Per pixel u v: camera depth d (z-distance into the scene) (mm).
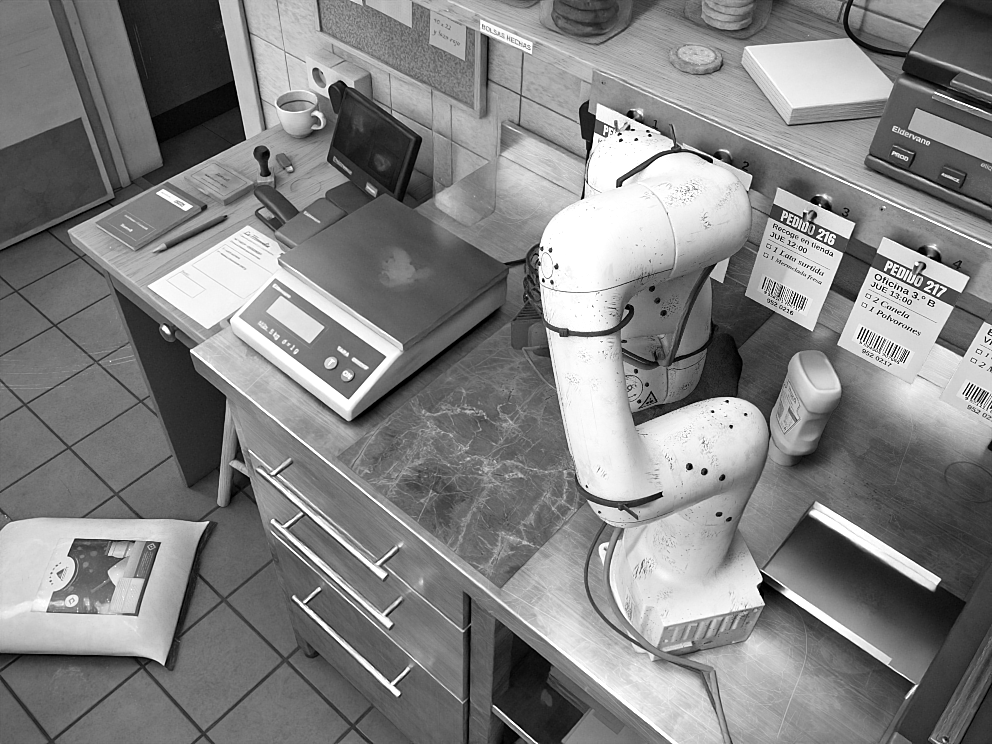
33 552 1916
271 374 1164
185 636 1877
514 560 988
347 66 1662
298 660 1849
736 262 1295
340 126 1584
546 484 1058
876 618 899
